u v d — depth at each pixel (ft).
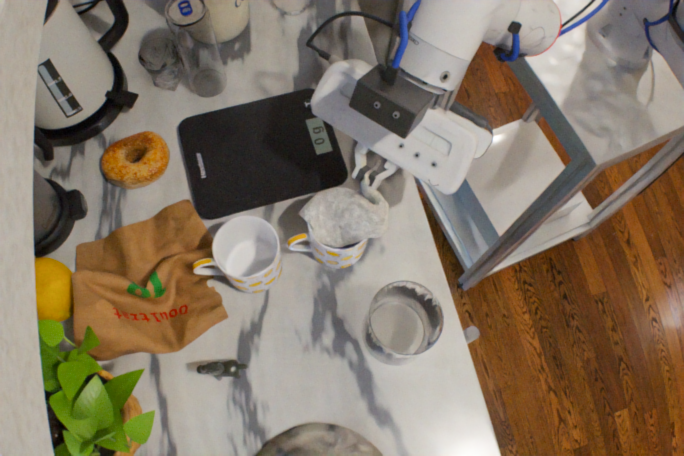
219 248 2.122
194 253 2.162
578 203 4.866
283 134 2.462
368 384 2.127
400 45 1.508
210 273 2.144
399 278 2.287
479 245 5.024
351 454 1.966
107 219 2.354
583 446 4.840
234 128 2.467
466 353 2.180
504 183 4.894
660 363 5.126
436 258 2.324
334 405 2.096
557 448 4.837
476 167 4.947
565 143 2.922
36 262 2.062
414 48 1.691
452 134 1.805
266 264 2.281
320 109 1.970
